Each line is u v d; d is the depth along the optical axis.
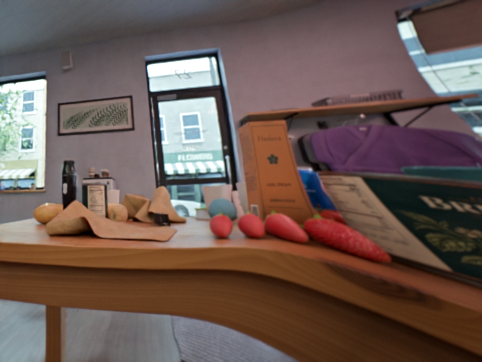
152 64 3.665
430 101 2.508
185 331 1.599
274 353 1.618
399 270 0.348
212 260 0.323
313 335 0.329
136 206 0.825
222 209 0.569
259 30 3.196
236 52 3.216
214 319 0.345
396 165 2.431
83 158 3.450
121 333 1.577
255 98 3.028
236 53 3.214
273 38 3.128
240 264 0.314
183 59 3.533
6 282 0.437
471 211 0.373
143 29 3.546
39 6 3.113
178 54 3.489
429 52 2.871
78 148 3.502
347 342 0.326
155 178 3.278
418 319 0.290
